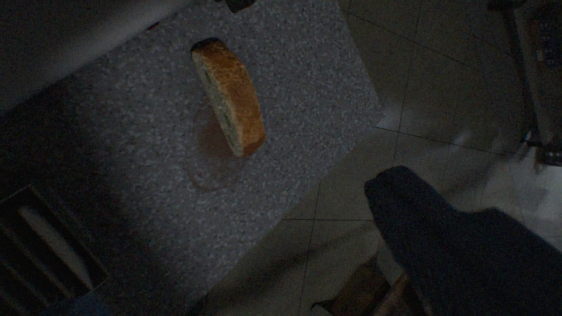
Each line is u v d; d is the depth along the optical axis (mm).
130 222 260
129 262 263
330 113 348
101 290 255
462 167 2098
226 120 271
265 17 298
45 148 227
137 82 251
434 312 63
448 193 2053
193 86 273
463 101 2024
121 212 256
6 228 168
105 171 247
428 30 1790
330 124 350
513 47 2245
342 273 1667
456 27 1909
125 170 254
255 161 310
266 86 307
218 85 255
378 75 1640
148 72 254
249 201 311
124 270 262
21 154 221
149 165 262
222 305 1345
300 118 330
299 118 329
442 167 1991
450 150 2013
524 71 2355
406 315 1536
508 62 2234
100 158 244
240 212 308
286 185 330
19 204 211
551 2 2026
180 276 285
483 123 2163
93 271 221
